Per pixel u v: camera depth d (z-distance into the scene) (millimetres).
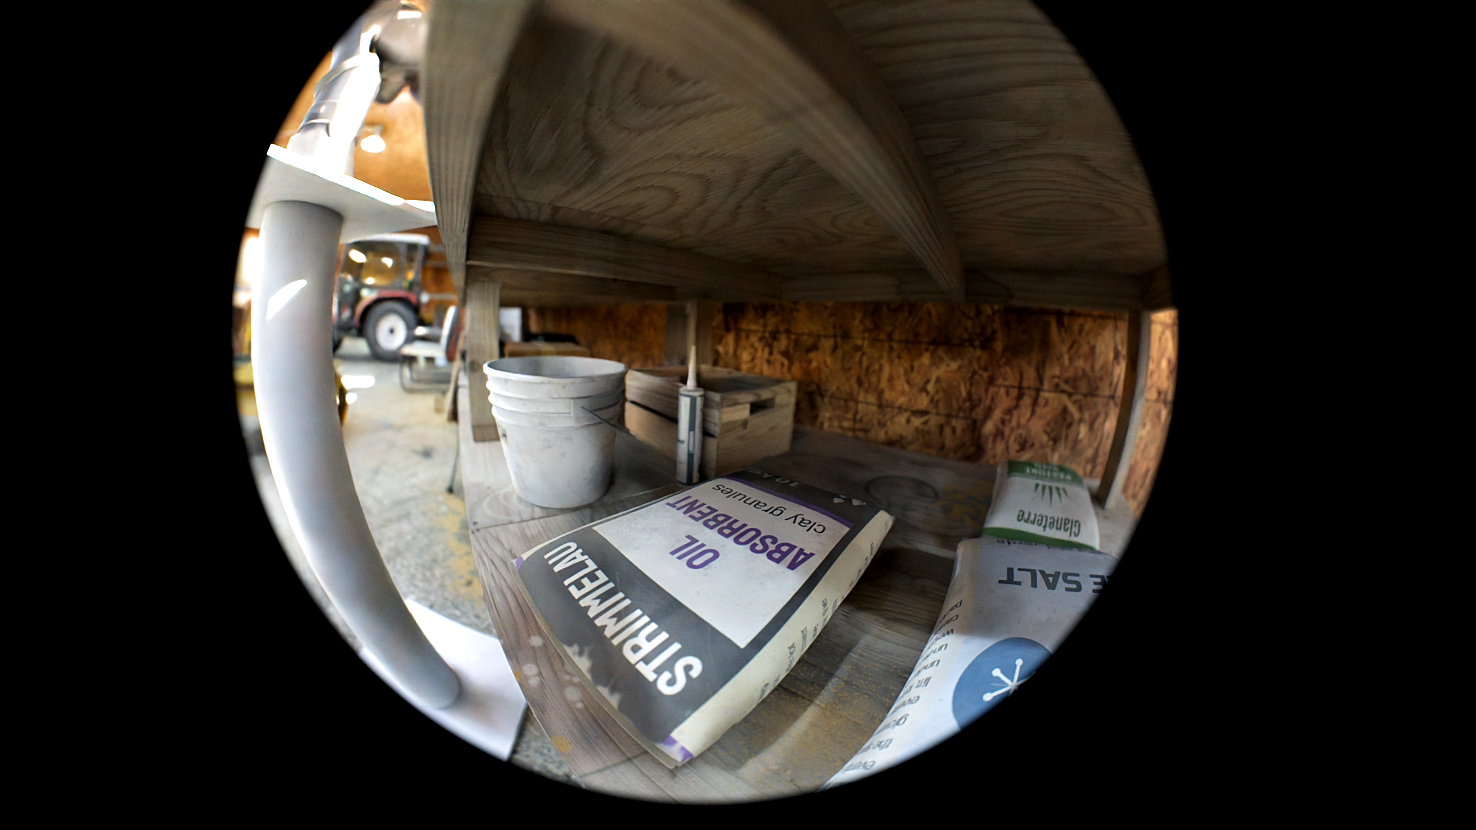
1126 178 88
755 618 195
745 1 59
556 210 484
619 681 139
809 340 1099
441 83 71
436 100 80
